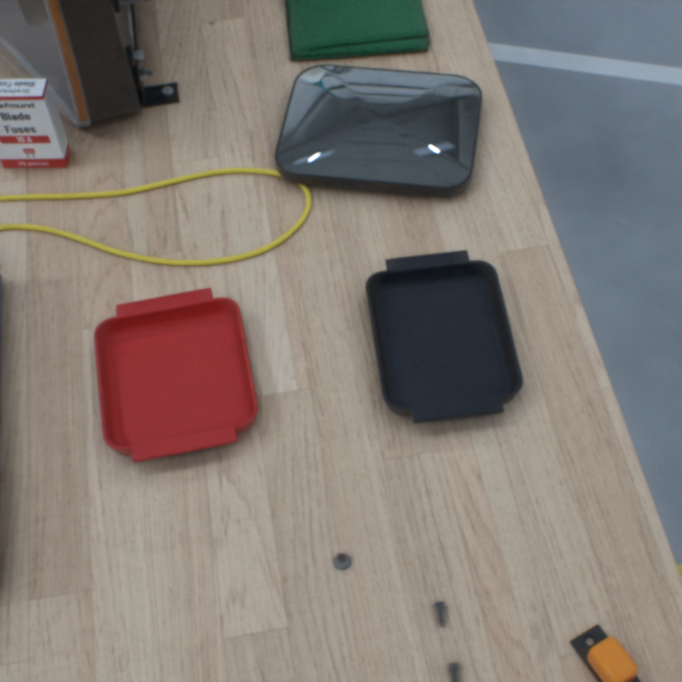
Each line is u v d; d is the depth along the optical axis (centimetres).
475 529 82.8
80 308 95.9
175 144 106.7
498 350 91.2
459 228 99.4
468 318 93.3
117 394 90.3
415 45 112.3
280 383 90.8
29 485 86.4
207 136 107.1
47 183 104.4
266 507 84.5
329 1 115.9
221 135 107.1
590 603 79.3
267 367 91.8
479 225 99.5
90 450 87.9
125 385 90.8
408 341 92.2
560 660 77.0
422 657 77.5
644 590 79.7
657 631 77.9
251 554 82.4
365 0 115.8
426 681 76.6
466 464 86.0
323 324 94.0
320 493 85.0
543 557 81.4
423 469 85.9
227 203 102.2
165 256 98.9
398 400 88.9
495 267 96.8
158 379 91.0
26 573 82.2
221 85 111.1
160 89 110.8
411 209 100.9
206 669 77.6
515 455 86.2
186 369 91.5
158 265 98.3
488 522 83.1
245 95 110.2
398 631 78.6
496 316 92.8
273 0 118.3
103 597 80.9
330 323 94.0
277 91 110.3
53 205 102.8
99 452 87.8
